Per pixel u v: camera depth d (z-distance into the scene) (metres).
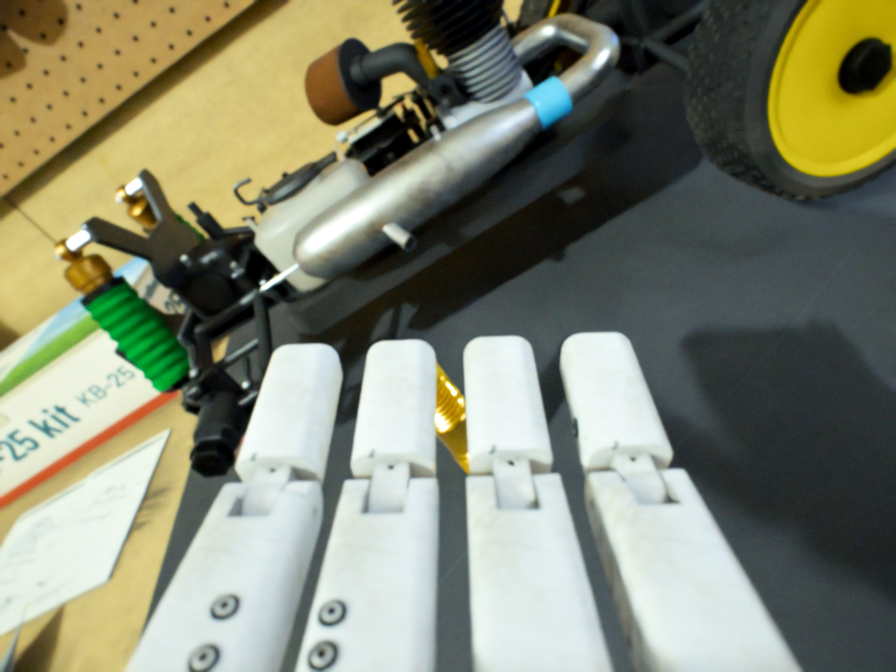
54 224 0.660
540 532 0.072
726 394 0.220
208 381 0.274
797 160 0.216
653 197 0.347
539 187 0.284
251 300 0.335
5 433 0.516
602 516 0.078
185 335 0.339
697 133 0.233
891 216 0.239
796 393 0.205
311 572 0.270
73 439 0.534
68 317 0.614
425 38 0.280
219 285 0.331
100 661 0.308
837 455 0.181
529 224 0.407
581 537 0.209
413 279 0.442
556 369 0.282
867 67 0.196
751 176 0.223
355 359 0.399
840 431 0.186
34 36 0.536
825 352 0.210
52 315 0.723
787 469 0.187
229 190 0.676
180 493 0.397
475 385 0.098
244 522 0.076
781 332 0.227
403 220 0.260
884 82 0.207
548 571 0.066
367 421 0.092
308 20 0.592
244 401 0.272
